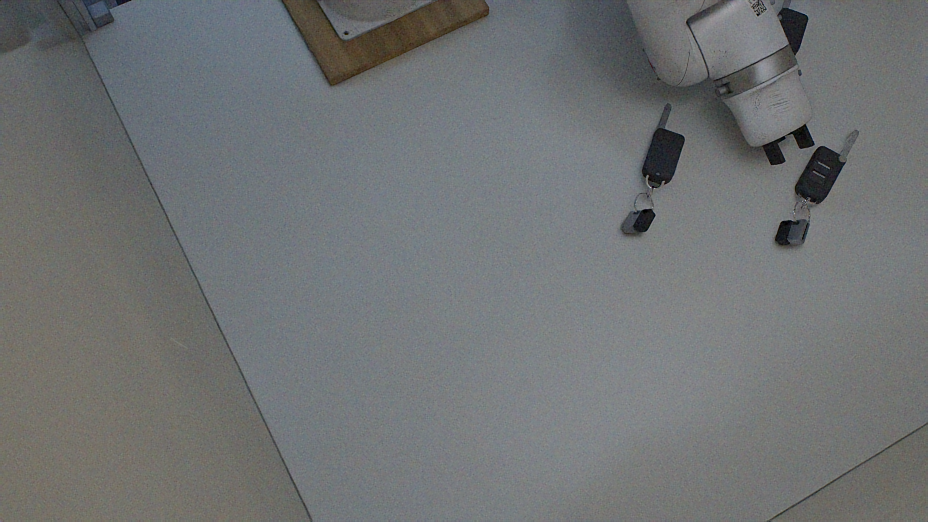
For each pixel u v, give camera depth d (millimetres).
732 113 942
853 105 947
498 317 859
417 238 886
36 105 478
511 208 899
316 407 826
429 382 836
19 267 293
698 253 886
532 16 980
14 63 476
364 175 910
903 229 898
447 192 904
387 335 851
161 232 771
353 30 948
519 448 816
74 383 288
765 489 807
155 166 909
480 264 878
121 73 947
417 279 871
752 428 826
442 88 947
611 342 852
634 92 949
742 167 920
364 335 851
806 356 850
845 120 941
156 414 385
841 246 891
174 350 520
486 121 934
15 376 238
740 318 863
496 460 812
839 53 970
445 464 810
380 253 880
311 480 803
